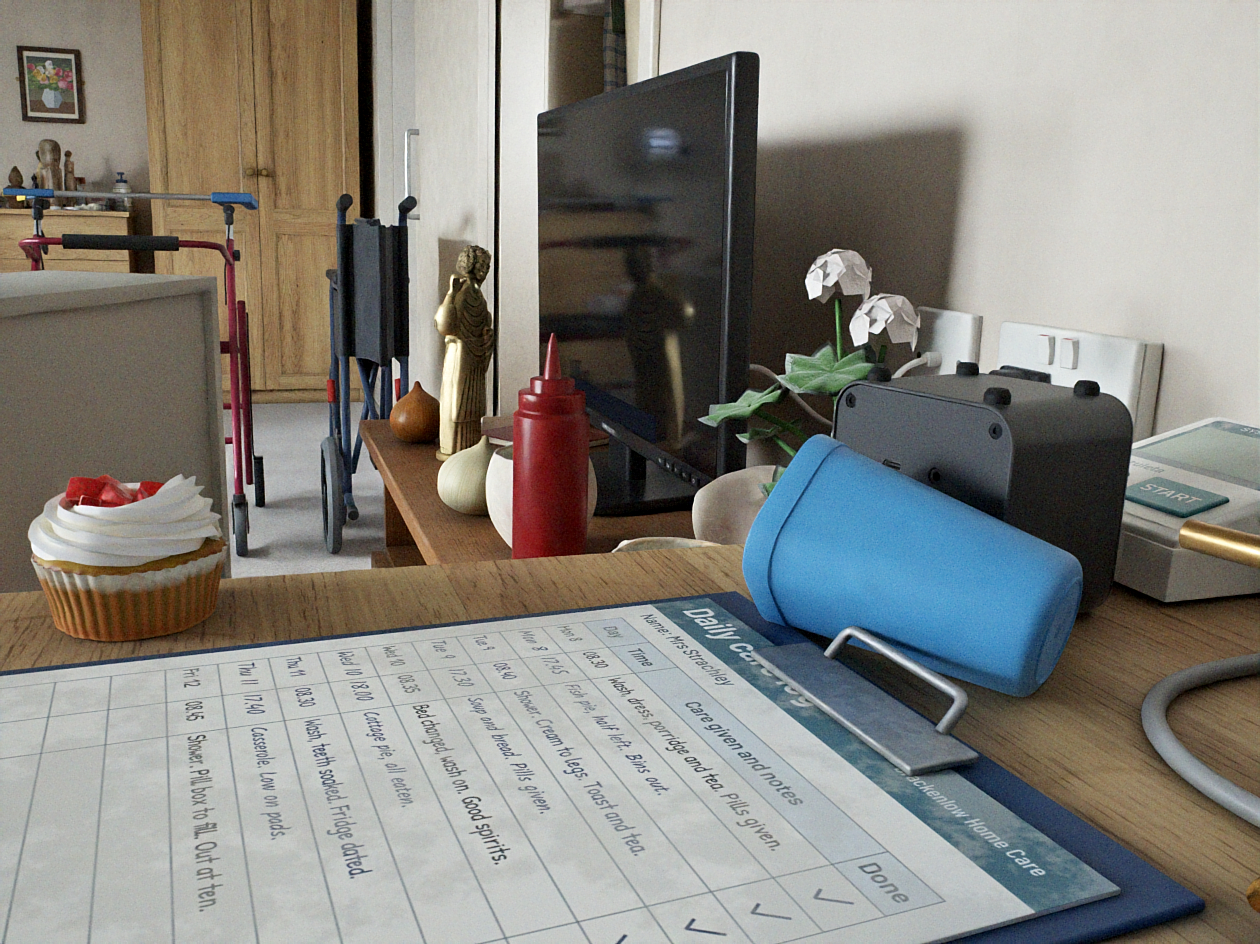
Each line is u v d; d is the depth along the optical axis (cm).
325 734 31.4
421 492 118.0
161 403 194.1
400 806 27.7
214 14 472.9
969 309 94.4
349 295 277.8
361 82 551.8
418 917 23.3
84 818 26.6
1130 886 25.5
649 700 34.3
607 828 27.0
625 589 46.0
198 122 480.3
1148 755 32.7
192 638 39.2
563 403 77.1
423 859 25.4
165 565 38.5
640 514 112.1
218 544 40.9
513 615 41.7
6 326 151.2
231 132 485.4
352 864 25.2
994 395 39.6
